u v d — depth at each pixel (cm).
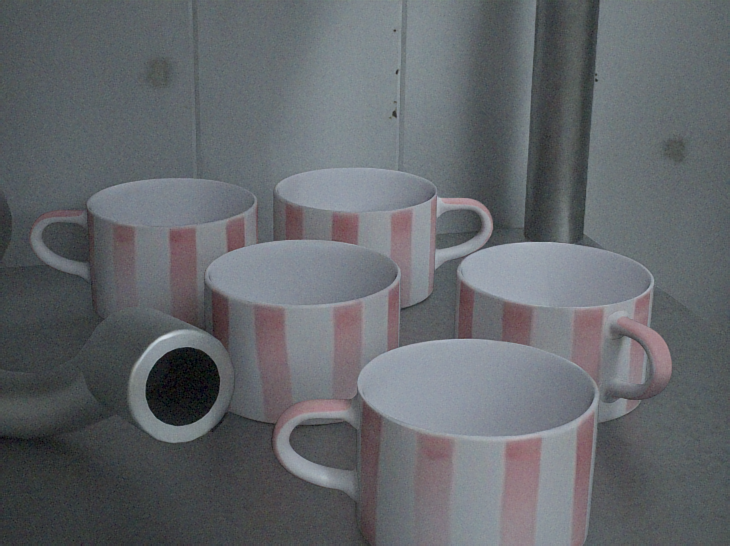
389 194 85.1
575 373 56.6
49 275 83.8
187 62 88.0
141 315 57.6
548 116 88.0
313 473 55.1
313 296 72.4
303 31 89.4
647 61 97.0
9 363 71.2
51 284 82.3
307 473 55.0
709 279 104.6
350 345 64.0
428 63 92.5
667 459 62.1
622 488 59.5
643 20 95.9
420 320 77.7
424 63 92.5
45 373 62.0
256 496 58.4
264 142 91.2
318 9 89.2
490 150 95.9
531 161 90.0
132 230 73.8
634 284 69.2
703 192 101.9
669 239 102.4
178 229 73.6
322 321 63.1
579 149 88.8
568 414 57.4
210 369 56.8
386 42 91.2
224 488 59.0
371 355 65.0
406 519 52.5
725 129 100.6
